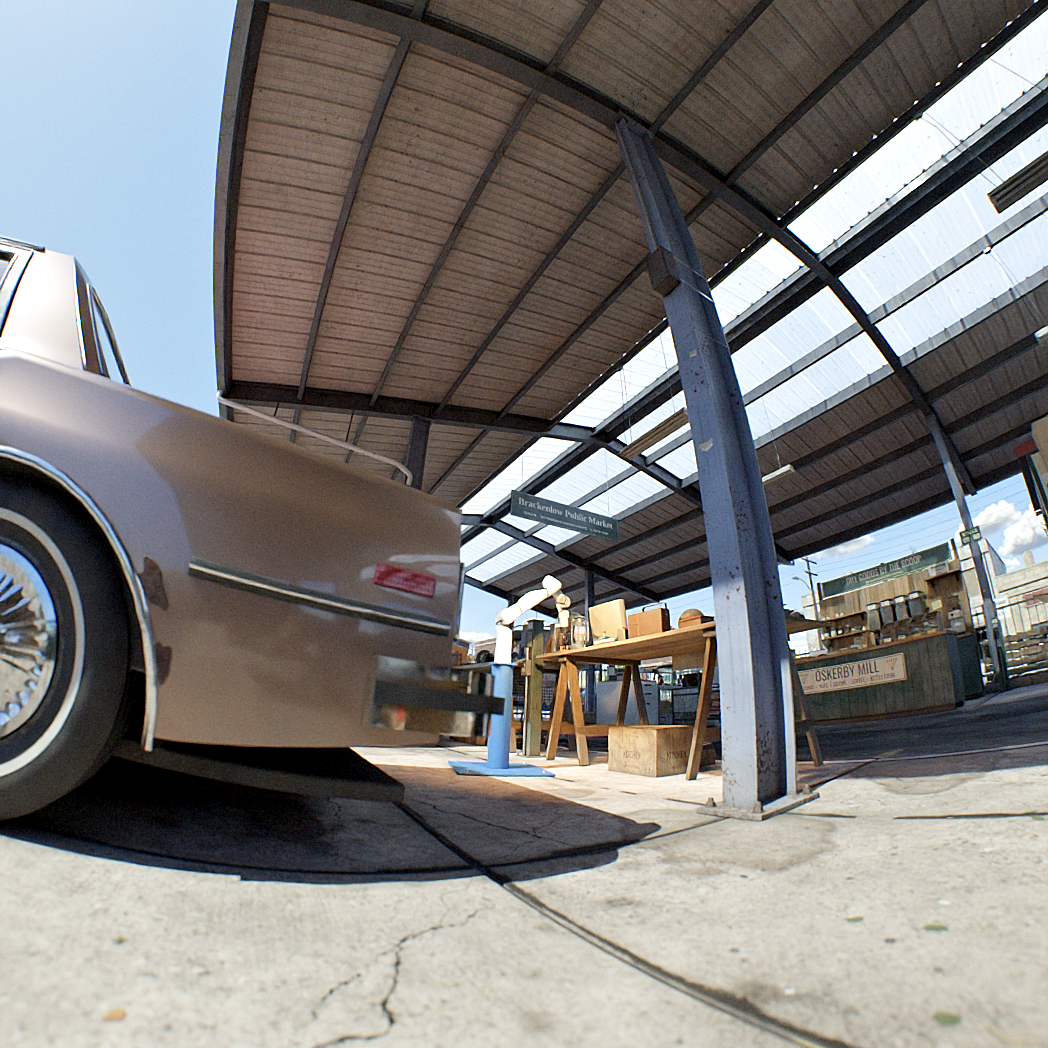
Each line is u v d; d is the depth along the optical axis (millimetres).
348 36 2392
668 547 12716
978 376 5187
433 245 4562
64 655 581
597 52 2748
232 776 778
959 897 379
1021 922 267
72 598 610
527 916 605
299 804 1189
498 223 4400
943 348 5293
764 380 7126
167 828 721
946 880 441
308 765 967
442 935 524
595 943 513
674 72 2878
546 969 437
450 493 11546
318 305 4854
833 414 7208
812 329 6013
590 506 11892
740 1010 302
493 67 2607
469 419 7867
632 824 1214
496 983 402
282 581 785
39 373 670
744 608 1448
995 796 724
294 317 5184
